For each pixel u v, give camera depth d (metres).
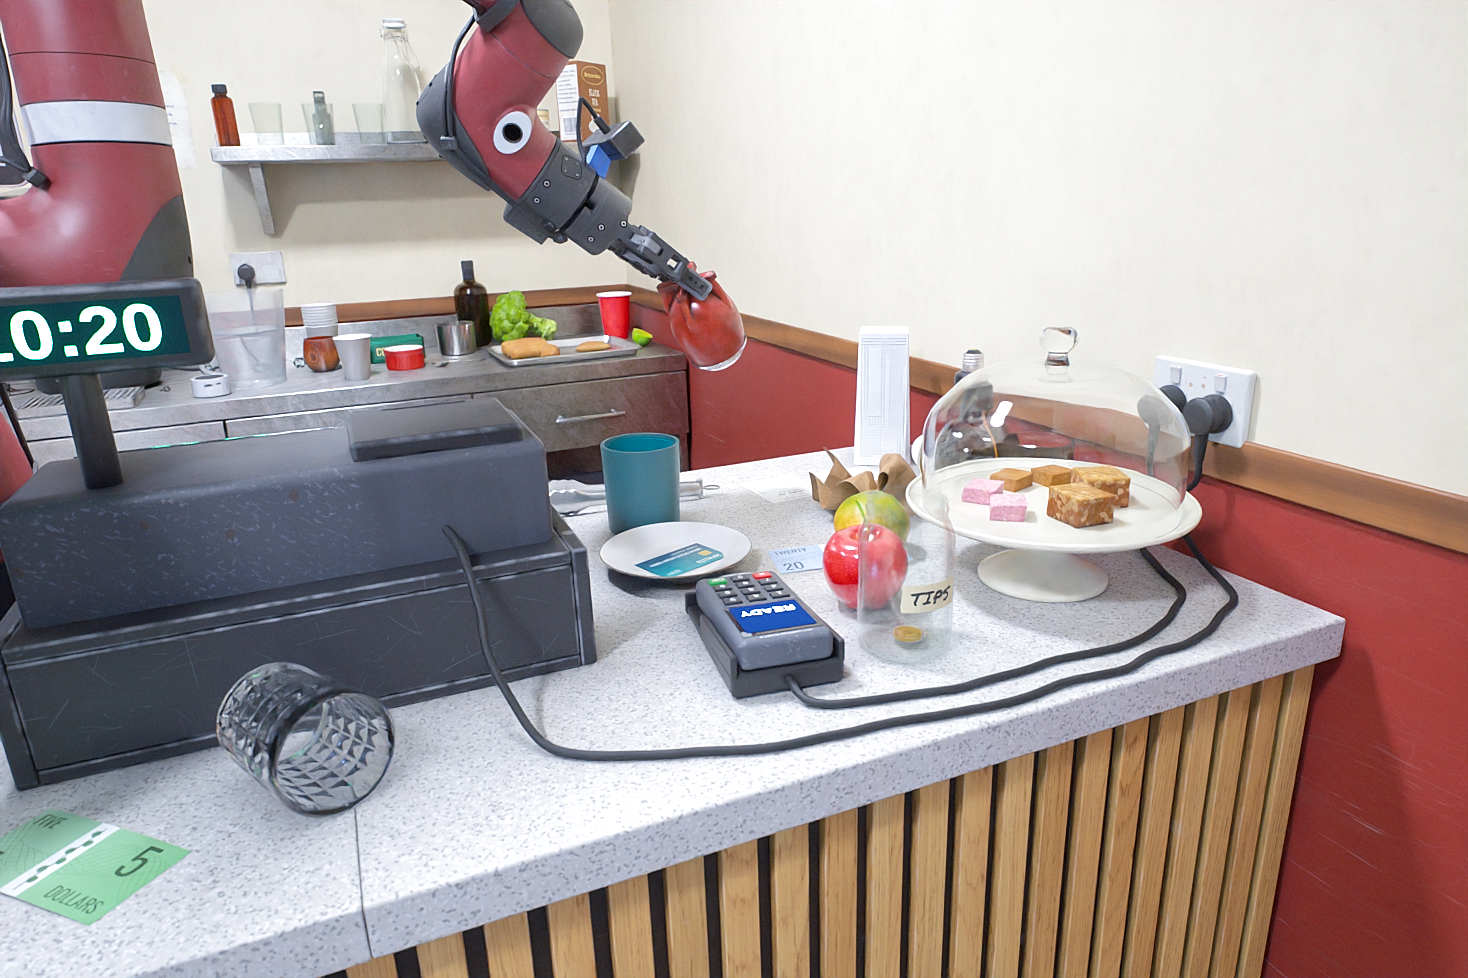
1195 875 0.889
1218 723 0.837
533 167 0.957
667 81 2.173
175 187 0.836
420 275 2.475
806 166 1.633
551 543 0.774
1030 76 1.108
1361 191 0.780
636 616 0.881
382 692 0.727
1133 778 0.798
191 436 1.920
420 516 0.732
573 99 2.342
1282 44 0.822
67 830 0.601
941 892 0.742
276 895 0.541
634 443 1.118
